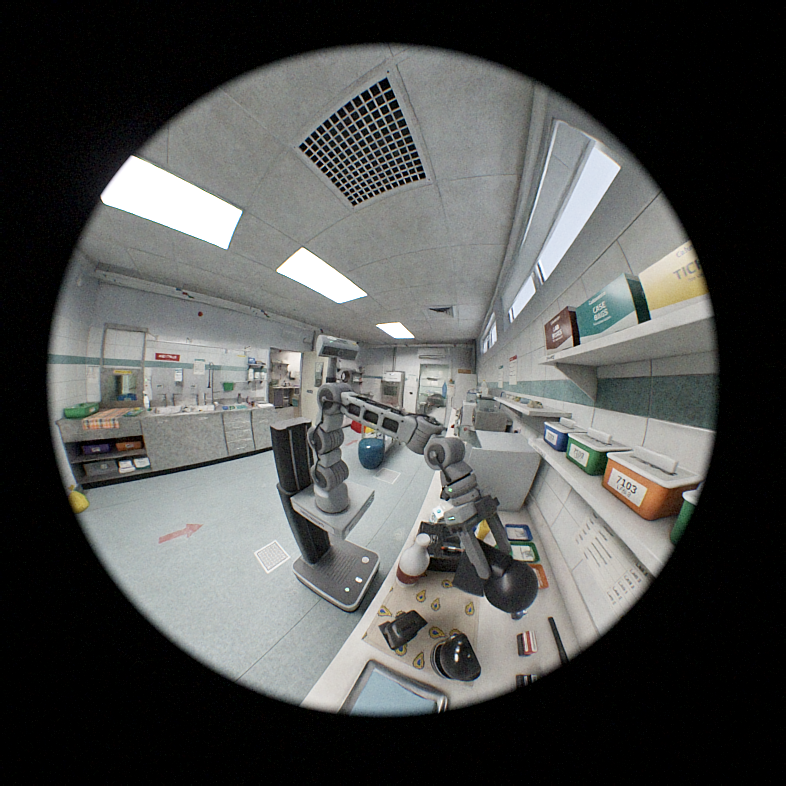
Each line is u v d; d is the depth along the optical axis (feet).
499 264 3.143
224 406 5.362
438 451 0.891
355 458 8.609
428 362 15.752
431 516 1.623
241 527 2.131
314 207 1.918
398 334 13.139
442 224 2.376
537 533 0.822
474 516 0.551
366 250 3.659
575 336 0.643
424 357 15.957
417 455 9.425
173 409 3.056
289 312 8.298
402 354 17.121
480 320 7.781
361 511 1.638
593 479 0.310
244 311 6.563
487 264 3.346
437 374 30.057
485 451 1.787
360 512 1.610
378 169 1.315
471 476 0.730
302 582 1.246
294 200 1.595
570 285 0.868
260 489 4.114
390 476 6.951
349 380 16.580
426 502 2.072
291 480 1.648
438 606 0.403
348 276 5.102
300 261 3.825
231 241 2.037
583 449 0.482
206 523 1.529
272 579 1.138
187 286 2.767
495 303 5.023
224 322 5.606
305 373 11.278
